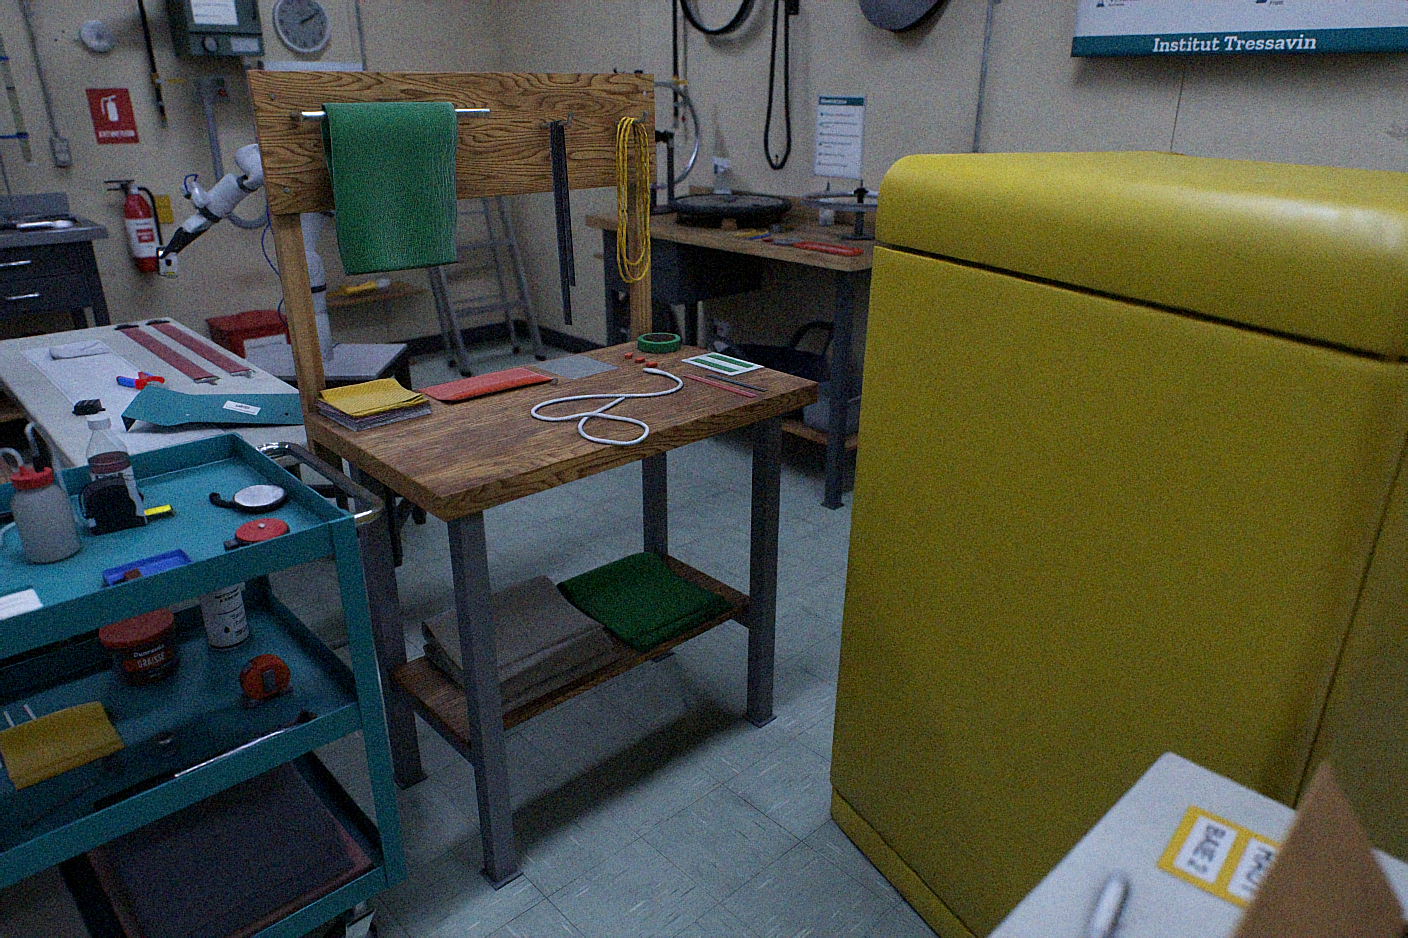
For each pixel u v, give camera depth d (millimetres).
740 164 4067
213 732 1446
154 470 1596
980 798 1534
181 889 1470
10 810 1291
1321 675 1036
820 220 3677
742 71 3927
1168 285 1095
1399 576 1080
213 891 1475
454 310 4931
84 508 1479
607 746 2192
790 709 2322
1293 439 995
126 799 1290
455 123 1727
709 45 4023
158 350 2564
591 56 4595
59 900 1501
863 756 1821
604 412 1789
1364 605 1028
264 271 4620
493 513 3368
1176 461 1121
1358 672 1114
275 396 2051
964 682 1524
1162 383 1122
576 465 1590
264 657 1511
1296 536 1008
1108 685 1265
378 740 1484
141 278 4270
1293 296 972
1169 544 1148
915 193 1448
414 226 1727
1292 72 2538
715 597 2196
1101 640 1263
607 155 2069
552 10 4721
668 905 1770
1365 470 944
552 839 1923
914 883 1736
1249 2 2484
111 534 1395
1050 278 1245
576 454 1588
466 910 1758
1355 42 2343
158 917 1430
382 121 1637
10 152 3831
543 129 1945
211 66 4228
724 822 1968
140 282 4272
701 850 1896
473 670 1631
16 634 1104
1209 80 2686
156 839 1555
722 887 1810
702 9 4001
